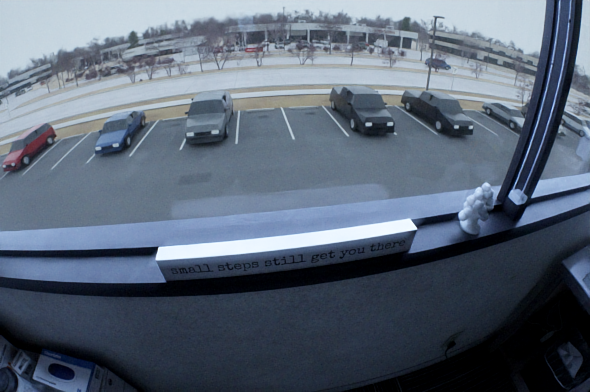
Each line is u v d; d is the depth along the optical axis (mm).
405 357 938
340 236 456
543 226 573
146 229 607
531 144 473
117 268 451
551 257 762
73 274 424
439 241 513
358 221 546
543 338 951
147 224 623
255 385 850
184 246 434
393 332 735
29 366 478
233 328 572
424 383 1060
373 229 469
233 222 635
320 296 541
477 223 536
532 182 488
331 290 535
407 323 717
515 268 698
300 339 649
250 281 461
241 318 550
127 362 657
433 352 1003
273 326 588
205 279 446
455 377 1052
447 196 715
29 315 485
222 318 541
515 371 900
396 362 954
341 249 457
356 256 476
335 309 583
